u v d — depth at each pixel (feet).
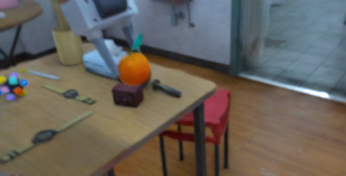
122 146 2.461
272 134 6.359
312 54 9.604
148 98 3.088
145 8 9.924
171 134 4.487
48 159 2.403
